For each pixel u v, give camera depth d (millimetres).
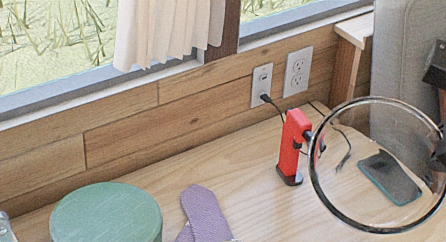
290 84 1559
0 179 1233
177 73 1349
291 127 1342
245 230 1301
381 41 1442
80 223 1177
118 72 1300
